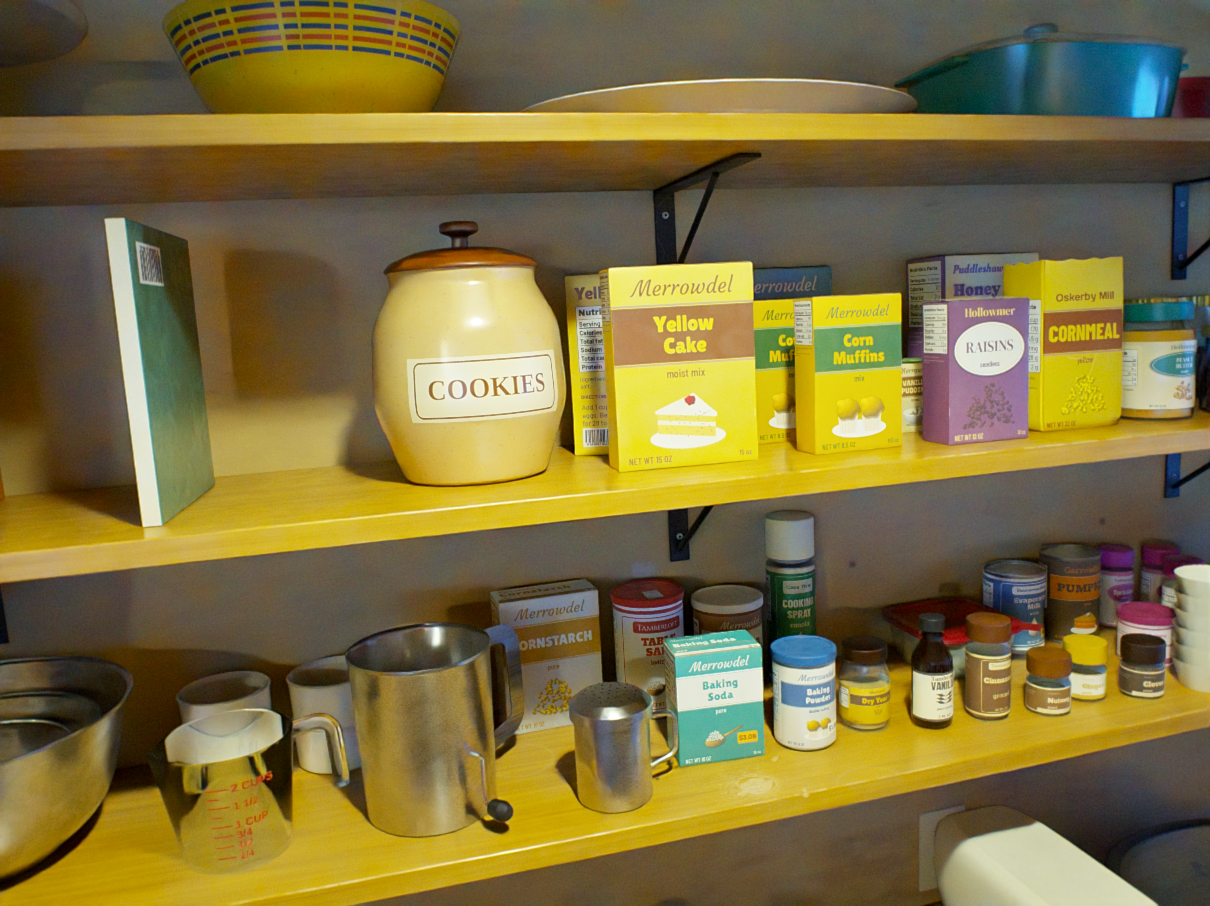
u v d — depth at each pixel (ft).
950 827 3.407
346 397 3.297
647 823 2.725
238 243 3.140
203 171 2.527
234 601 3.286
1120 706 3.296
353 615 3.400
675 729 2.954
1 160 2.196
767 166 3.031
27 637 3.124
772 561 3.623
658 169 2.973
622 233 3.478
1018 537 4.113
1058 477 4.128
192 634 3.263
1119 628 3.691
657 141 2.480
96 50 2.956
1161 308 3.232
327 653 3.393
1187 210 4.110
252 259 3.158
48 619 3.134
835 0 3.577
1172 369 3.244
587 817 2.775
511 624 3.299
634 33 3.394
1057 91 2.995
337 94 2.458
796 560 3.564
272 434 3.248
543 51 3.319
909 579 3.994
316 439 3.288
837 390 2.952
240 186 2.825
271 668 3.348
